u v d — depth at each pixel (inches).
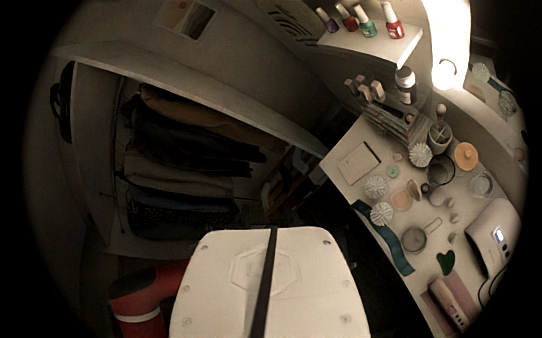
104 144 25.29
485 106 3.36
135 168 22.04
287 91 44.72
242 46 30.92
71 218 26.12
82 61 5.99
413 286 10.07
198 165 25.00
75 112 9.96
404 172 15.53
